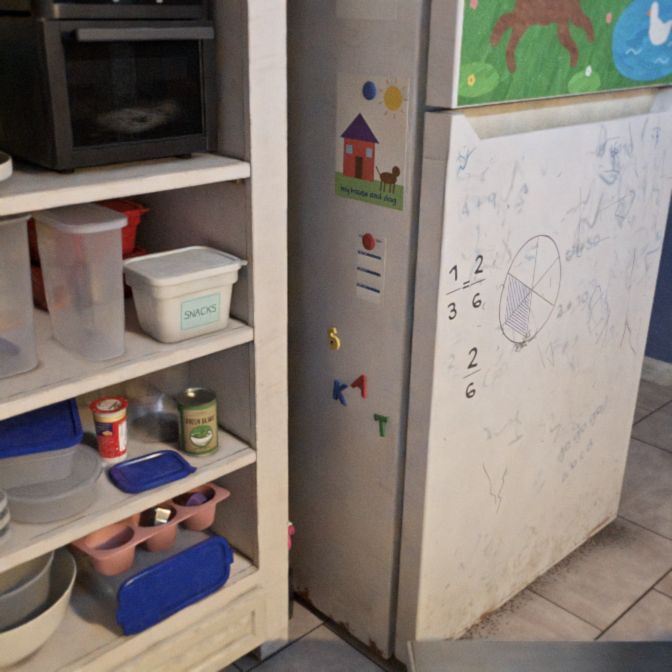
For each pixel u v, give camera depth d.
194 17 1.334
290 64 1.568
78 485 1.489
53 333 1.451
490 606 1.903
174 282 1.384
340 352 1.667
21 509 1.417
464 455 1.639
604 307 1.880
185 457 1.590
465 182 1.396
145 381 1.902
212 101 1.399
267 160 1.436
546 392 1.802
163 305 1.408
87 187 1.219
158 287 1.386
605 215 1.763
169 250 1.529
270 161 1.442
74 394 1.301
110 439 1.544
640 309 2.015
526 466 1.833
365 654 1.858
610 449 2.125
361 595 1.815
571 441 1.955
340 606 1.883
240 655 1.722
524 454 1.811
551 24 1.439
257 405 1.586
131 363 1.367
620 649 1.443
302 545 1.934
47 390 1.269
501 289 1.564
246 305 1.542
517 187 1.507
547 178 1.567
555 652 1.434
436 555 1.672
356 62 1.446
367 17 1.402
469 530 1.737
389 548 1.706
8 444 1.351
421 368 1.514
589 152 1.646
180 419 1.577
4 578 1.602
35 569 1.602
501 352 1.627
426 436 1.547
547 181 1.570
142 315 1.467
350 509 1.769
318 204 1.607
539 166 1.537
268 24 1.359
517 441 1.773
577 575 2.126
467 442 1.633
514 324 1.632
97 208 1.383
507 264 1.555
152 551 1.600
